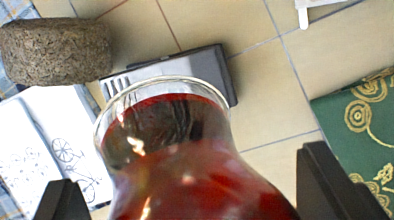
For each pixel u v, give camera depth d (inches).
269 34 14.23
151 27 16.00
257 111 15.47
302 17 13.40
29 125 19.55
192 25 15.27
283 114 15.09
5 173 21.15
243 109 15.67
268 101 15.14
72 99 18.26
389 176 13.70
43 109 19.13
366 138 13.55
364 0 12.66
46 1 17.59
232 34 14.77
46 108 19.03
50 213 3.44
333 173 3.42
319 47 13.71
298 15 13.61
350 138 13.76
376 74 13.14
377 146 13.51
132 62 16.94
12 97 19.66
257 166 16.33
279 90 14.82
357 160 13.95
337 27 13.26
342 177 3.36
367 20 12.83
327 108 13.67
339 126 13.75
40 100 18.97
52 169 19.96
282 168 15.91
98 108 18.51
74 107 18.37
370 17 12.77
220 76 14.07
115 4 16.27
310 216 3.82
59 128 19.26
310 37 13.71
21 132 19.93
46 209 3.49
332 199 3.21
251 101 15.42
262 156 16.08
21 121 19.59
